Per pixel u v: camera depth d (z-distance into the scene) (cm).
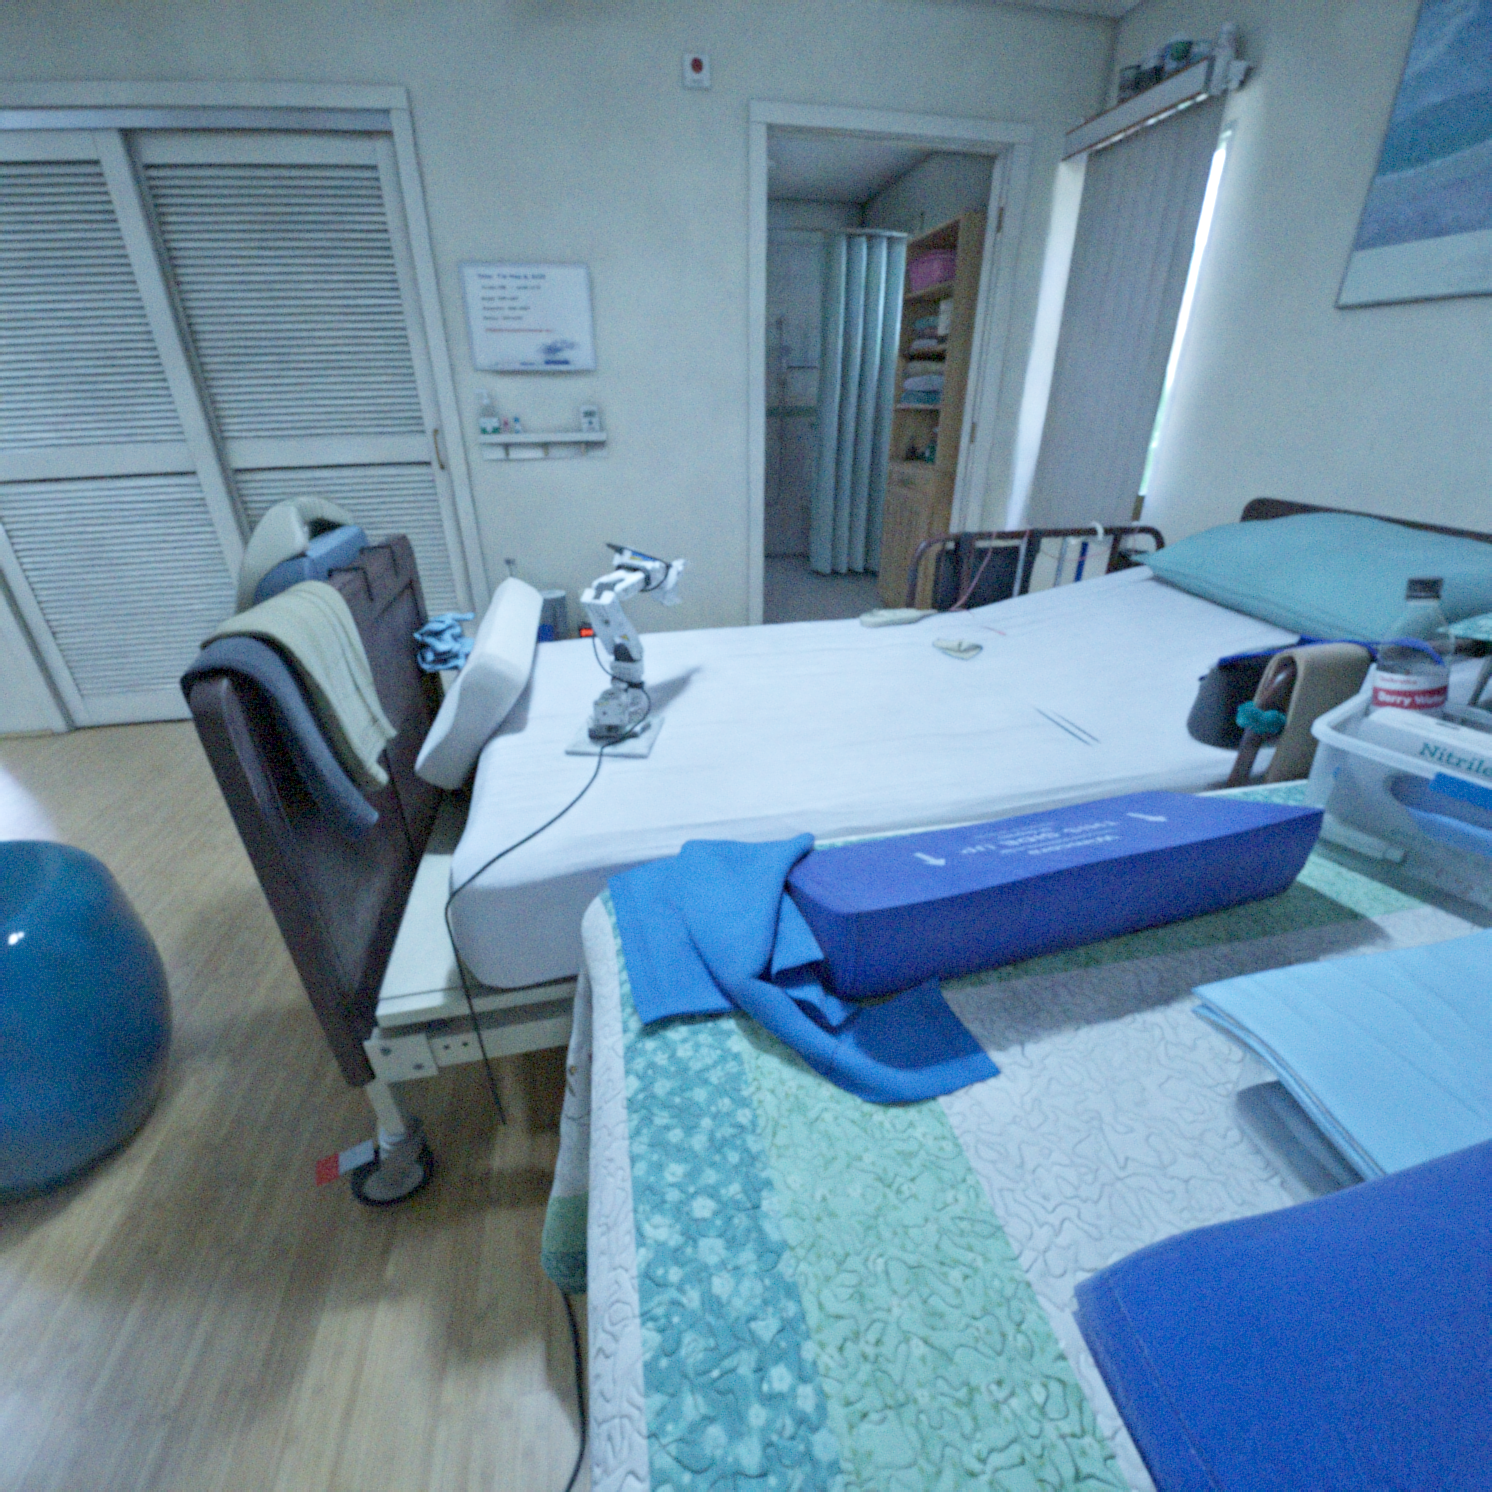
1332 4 159.6
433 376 243.8
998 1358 36.6
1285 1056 43.0
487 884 81.6
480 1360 89.9
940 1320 38.3
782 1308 38.7
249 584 99.3
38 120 188.3
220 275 219.4
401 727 124.0
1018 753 106.9
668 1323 37.8
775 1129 48.9
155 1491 76.8
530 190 219.8
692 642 156.0
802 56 216.7
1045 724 116.7
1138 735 111.8
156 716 274.2
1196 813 71.7
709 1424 33.6
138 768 240.7
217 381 232.1
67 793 224.9
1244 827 64.1
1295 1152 45.6
